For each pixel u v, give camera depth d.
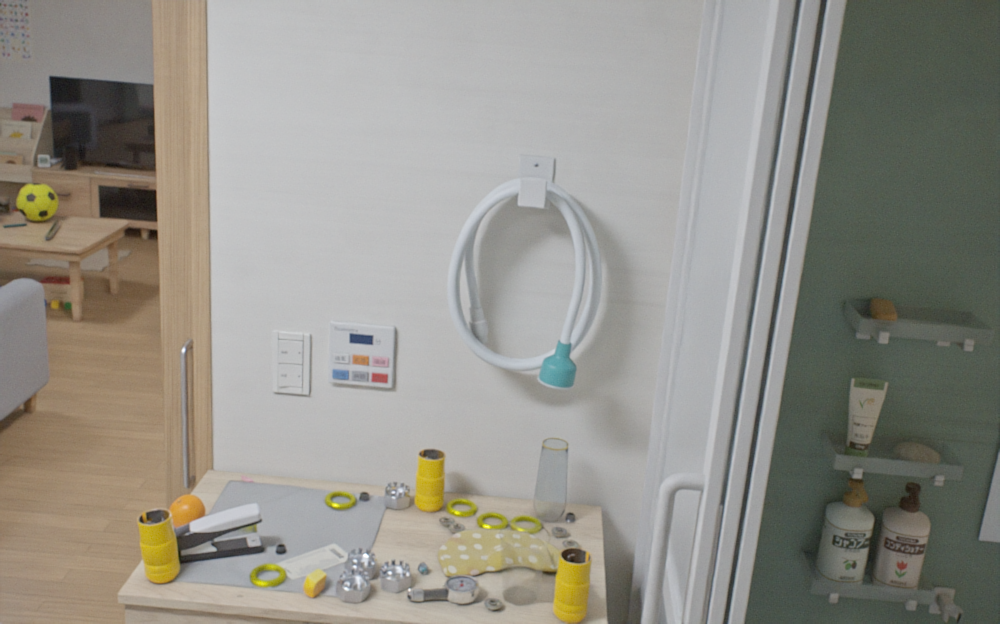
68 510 3.580
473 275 1.839
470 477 1.993
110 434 4.148
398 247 1.865
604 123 1.781
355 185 1.835
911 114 1.747
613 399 1.931
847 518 1.878
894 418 1.910
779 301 1.265
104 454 3.984
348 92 1.787
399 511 1.907
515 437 1.964
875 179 1.782
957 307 1.841
